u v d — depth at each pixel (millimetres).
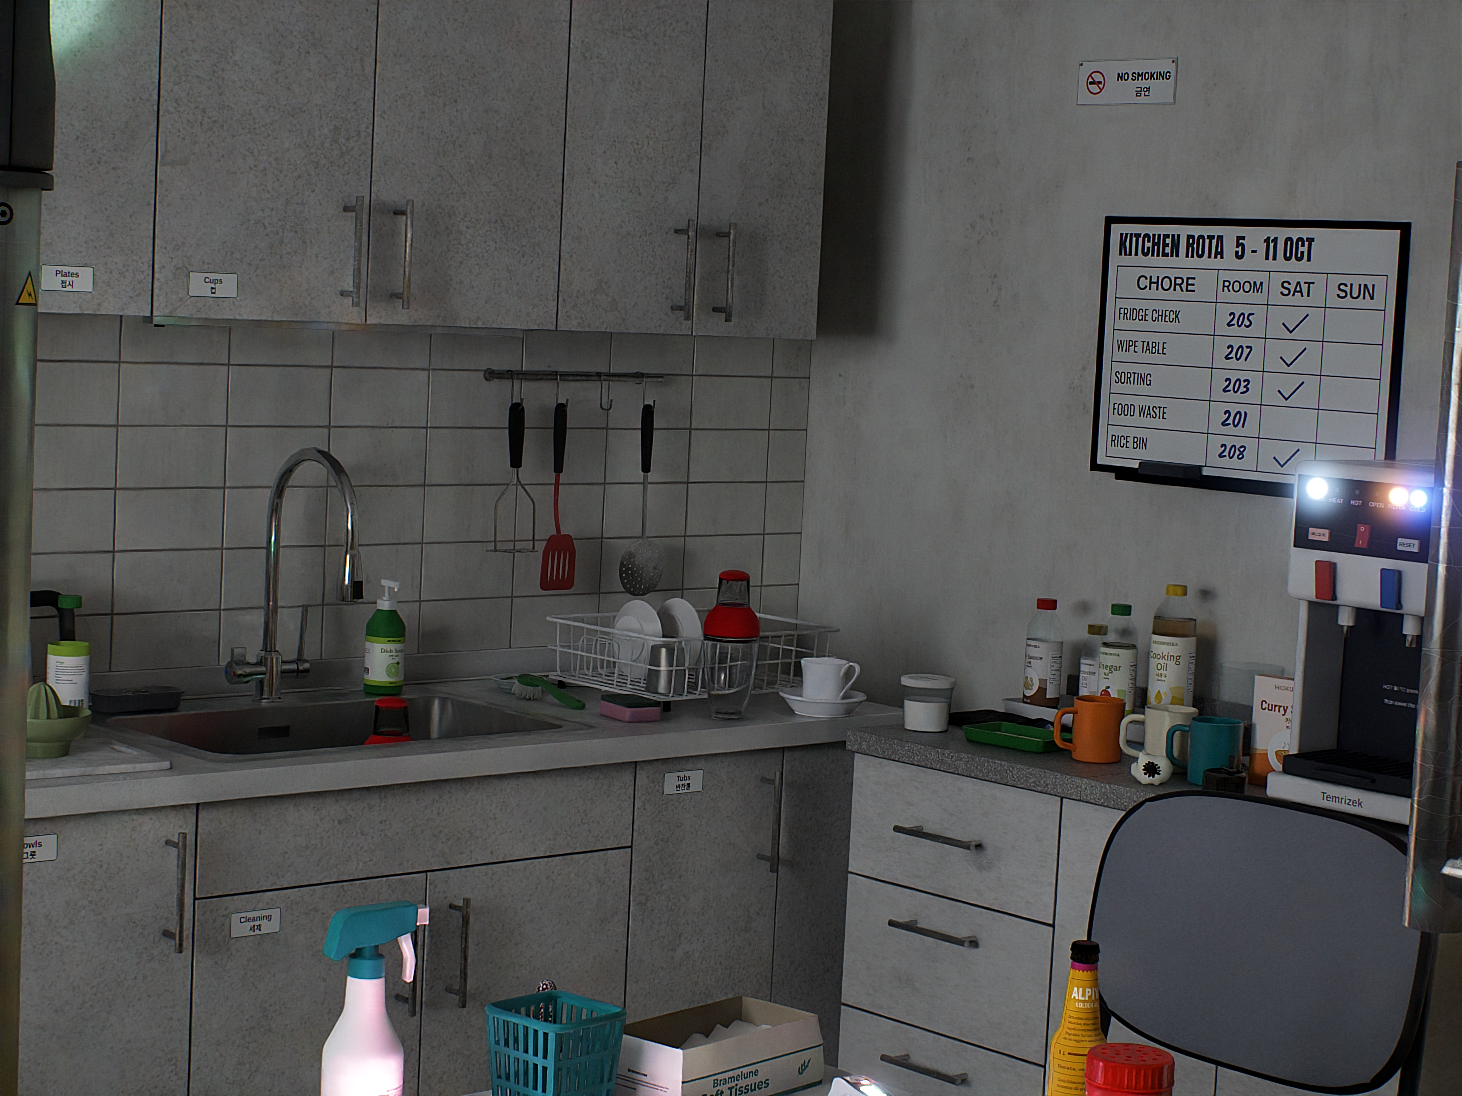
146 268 4089
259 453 4637
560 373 5042
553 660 5075
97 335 4416
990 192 5092
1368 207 4490
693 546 5295
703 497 5299
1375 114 4475
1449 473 920
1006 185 5063
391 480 4819
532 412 5007
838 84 5375
